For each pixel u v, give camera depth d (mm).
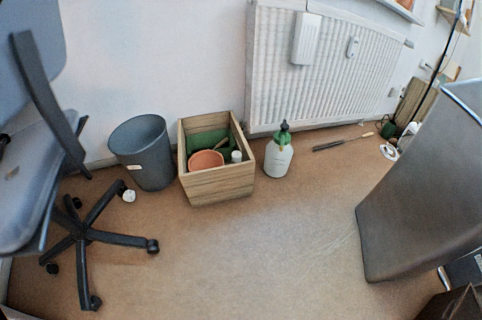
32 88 152
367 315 391
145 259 538
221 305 454
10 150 227
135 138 752
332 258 566
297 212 713
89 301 322
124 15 422
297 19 490
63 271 415
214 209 714
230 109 864
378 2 570
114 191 625
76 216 499
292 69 664
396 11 587
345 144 1043
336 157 955
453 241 201
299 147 1003
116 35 459
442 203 263
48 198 217
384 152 988
